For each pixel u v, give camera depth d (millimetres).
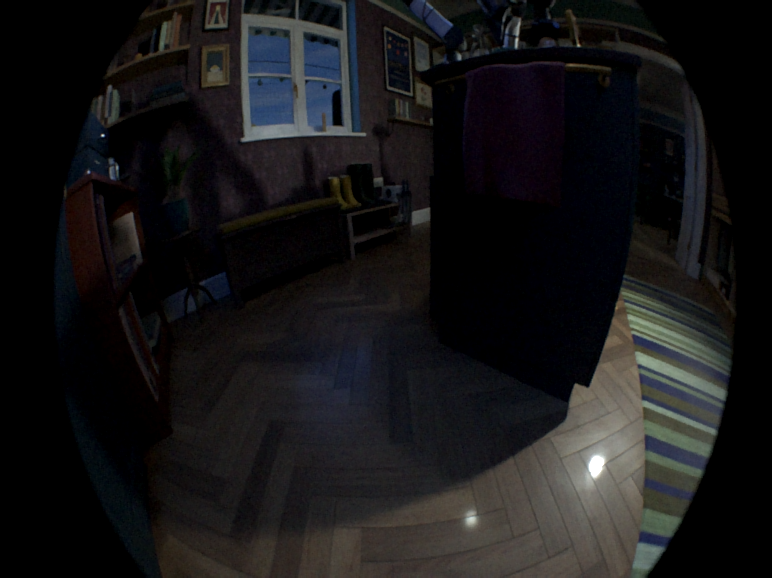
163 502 371
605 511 341
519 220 631
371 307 1309
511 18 531
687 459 280
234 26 1059
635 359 727
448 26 605
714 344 548
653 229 3481
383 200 2199
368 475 550
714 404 317
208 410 697
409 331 1096
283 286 1648
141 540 185
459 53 646
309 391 807
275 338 1096
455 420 681
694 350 609
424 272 1693
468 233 766
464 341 913
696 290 1098
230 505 438
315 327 1167
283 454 592
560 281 589
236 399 758
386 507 478
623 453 441
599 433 526
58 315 141
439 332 997
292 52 1588
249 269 1395
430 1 2276
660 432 421
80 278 280
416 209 3137
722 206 666
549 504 415
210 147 1267
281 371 896
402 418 701
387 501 491
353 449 616
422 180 3102
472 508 455
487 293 779
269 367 916
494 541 381
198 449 556
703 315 792
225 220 1488
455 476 530
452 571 345
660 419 456
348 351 996
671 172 3140
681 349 658
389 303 1336
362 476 548
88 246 295
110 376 388
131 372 454
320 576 340
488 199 680
